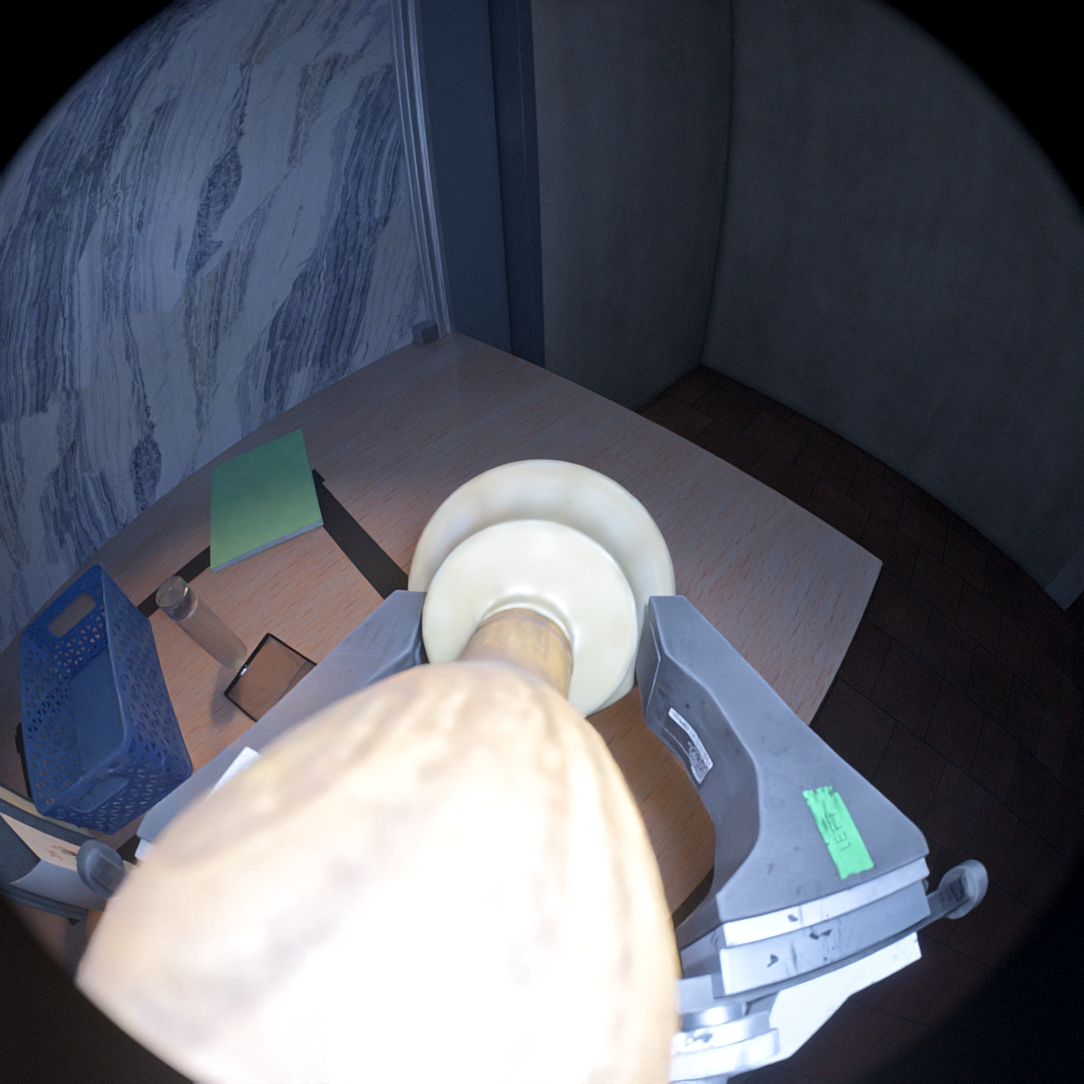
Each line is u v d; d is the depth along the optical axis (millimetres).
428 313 855
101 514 548
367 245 682
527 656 52
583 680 88
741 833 66
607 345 1488
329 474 636
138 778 296
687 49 839
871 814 56
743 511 562
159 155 324
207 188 420
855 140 921
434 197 672
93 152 231
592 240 1148
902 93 618
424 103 527
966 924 496
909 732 963
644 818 347
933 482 1509
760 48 857
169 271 457
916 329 1236
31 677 315
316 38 342
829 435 1785
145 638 437
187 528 584
